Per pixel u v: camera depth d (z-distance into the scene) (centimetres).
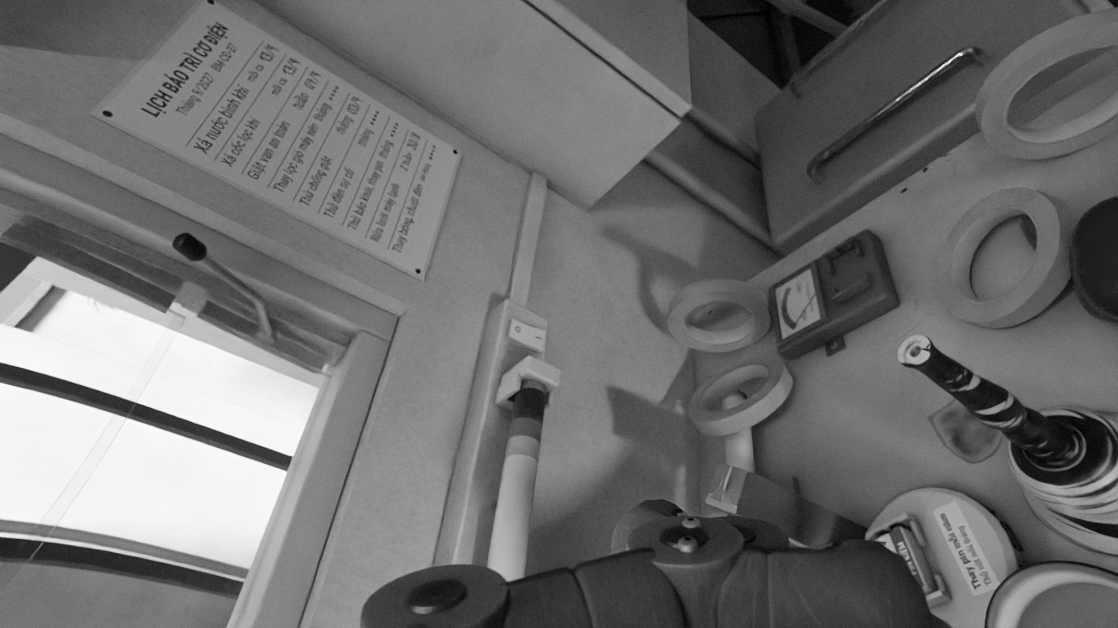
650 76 70.0
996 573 42.8
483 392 57.1
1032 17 80.1
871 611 7.9
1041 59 48.8
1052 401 47.5
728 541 9.0
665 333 82.5
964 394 36.0
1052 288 47.9
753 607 8.3
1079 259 42.7
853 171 92.9
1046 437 38.5
